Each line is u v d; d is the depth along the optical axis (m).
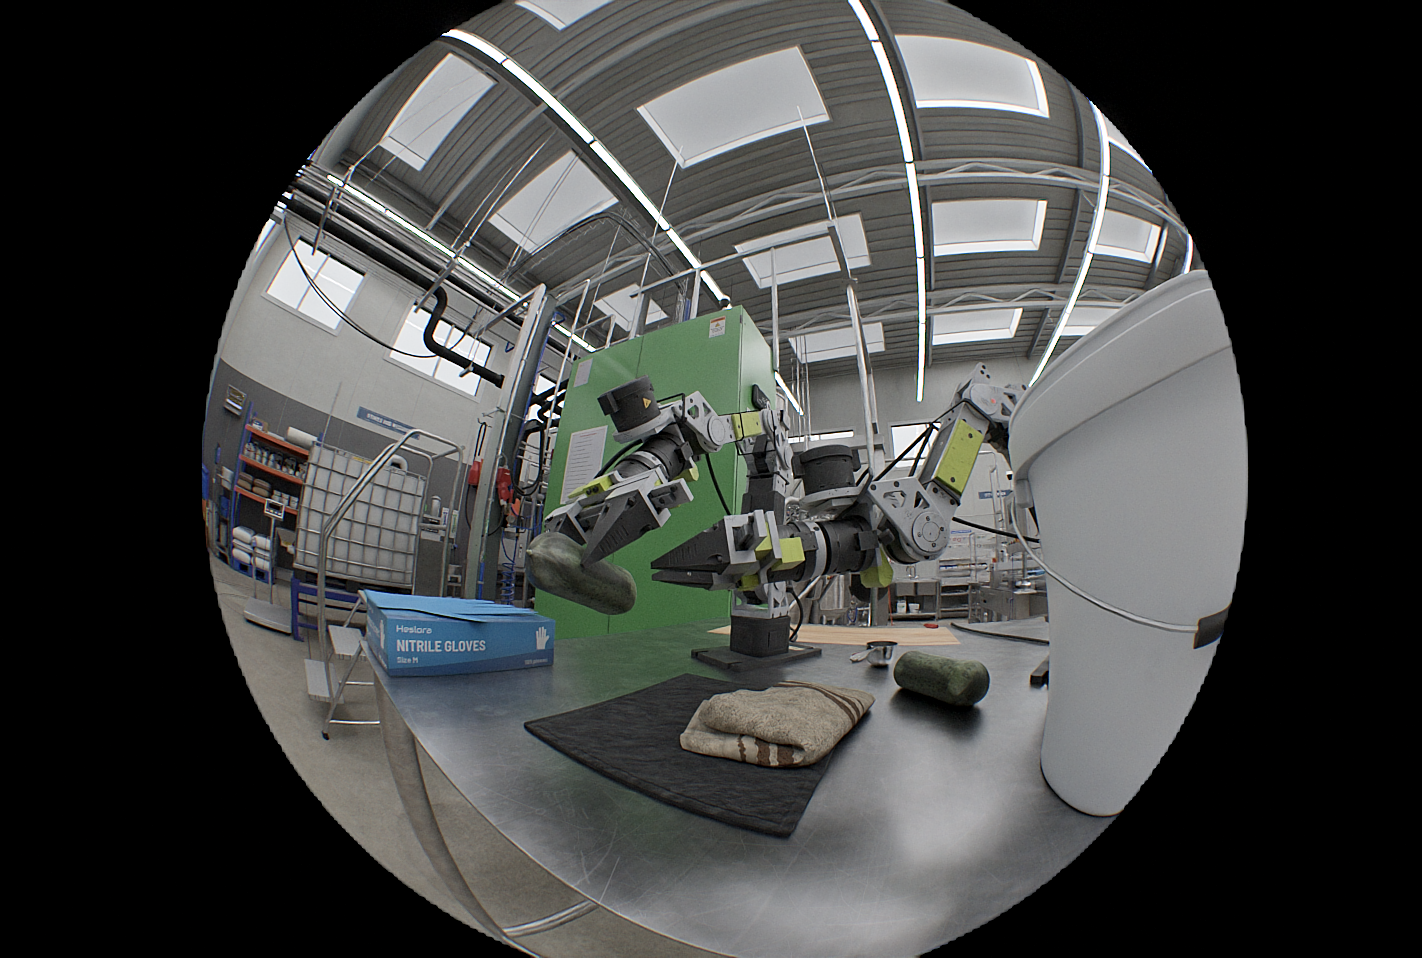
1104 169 1.264
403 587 2.212
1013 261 4.628
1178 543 0.063
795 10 1.481
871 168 3.608
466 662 0.309
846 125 3.153
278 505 1.521
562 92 2.229
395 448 1.241
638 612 1.465
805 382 9.907
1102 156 1.111
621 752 0.217
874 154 3.494
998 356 7.502
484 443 5.541
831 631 0.853
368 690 1.216
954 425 0.367
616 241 5.437
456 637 0.306
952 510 0.338
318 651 1.241
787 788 0.179
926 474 0.386
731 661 0.514
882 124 2.985
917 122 2.707
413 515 2.419
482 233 4.807
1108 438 0.108
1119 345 0.088
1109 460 0.109
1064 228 3.437
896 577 7.487
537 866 0.557
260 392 1.778
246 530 1.405
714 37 2.016
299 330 2.298
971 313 6.668
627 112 3.073
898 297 6.100
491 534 1.867
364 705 1.039
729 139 3.761
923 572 7.297
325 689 0.712
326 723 0.590
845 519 0.366
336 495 1.762
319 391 2.806
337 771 0.404
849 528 0.350
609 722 0.269
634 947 0.279
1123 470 0.099
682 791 0.173
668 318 7.684
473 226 4.594
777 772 0.201
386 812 0.416
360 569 1.888
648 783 0.178
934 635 0.700
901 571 7.534
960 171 3.343
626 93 2.771
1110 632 0.097
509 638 0.370
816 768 0.204
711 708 0.258
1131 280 3.464
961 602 6.708
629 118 3.191
